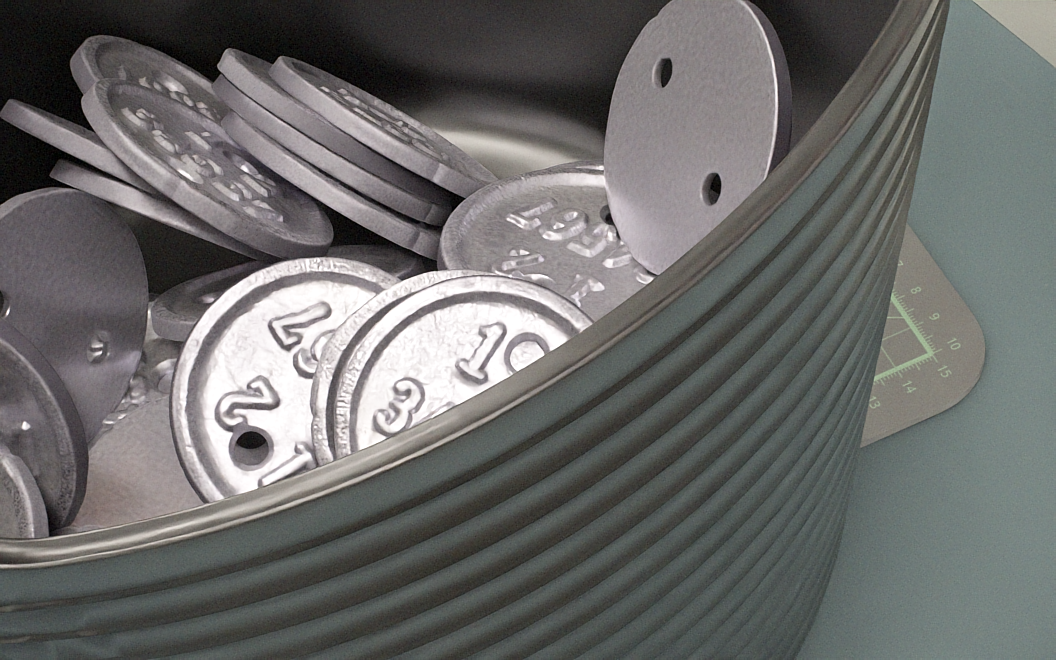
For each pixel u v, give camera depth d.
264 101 0.659
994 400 0.659
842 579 0.632
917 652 0.617
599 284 0.639
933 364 0.665
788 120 0.609
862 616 0.625
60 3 0.692
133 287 0.668
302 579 0.411
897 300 0.679
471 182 0.666
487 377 0.607
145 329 0.675
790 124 0.610
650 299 0.399
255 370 0.618
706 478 0.463
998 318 0.674
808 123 0.628
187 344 0.615
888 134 0.447
